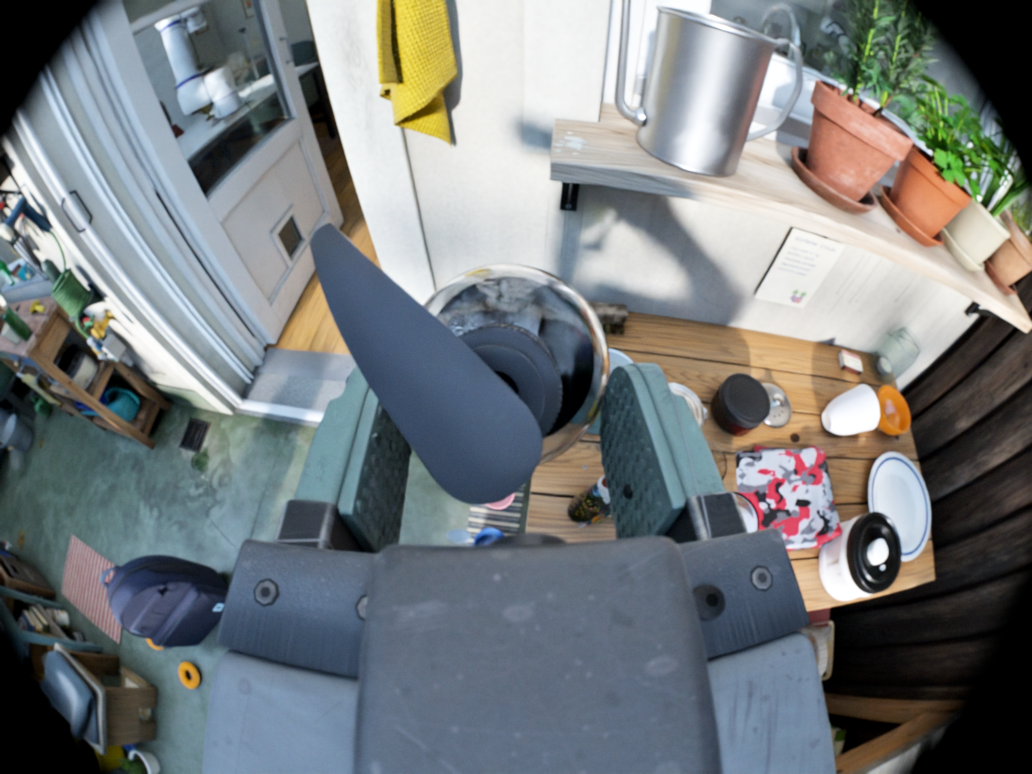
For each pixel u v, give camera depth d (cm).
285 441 134.3
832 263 45.5
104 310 83.8
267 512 120.2
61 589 89.5
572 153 33.0
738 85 23.1
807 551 43.5
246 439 134.6
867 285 47.9
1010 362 32.1
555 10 27.0
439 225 55.4
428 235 57.3
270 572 5.1
